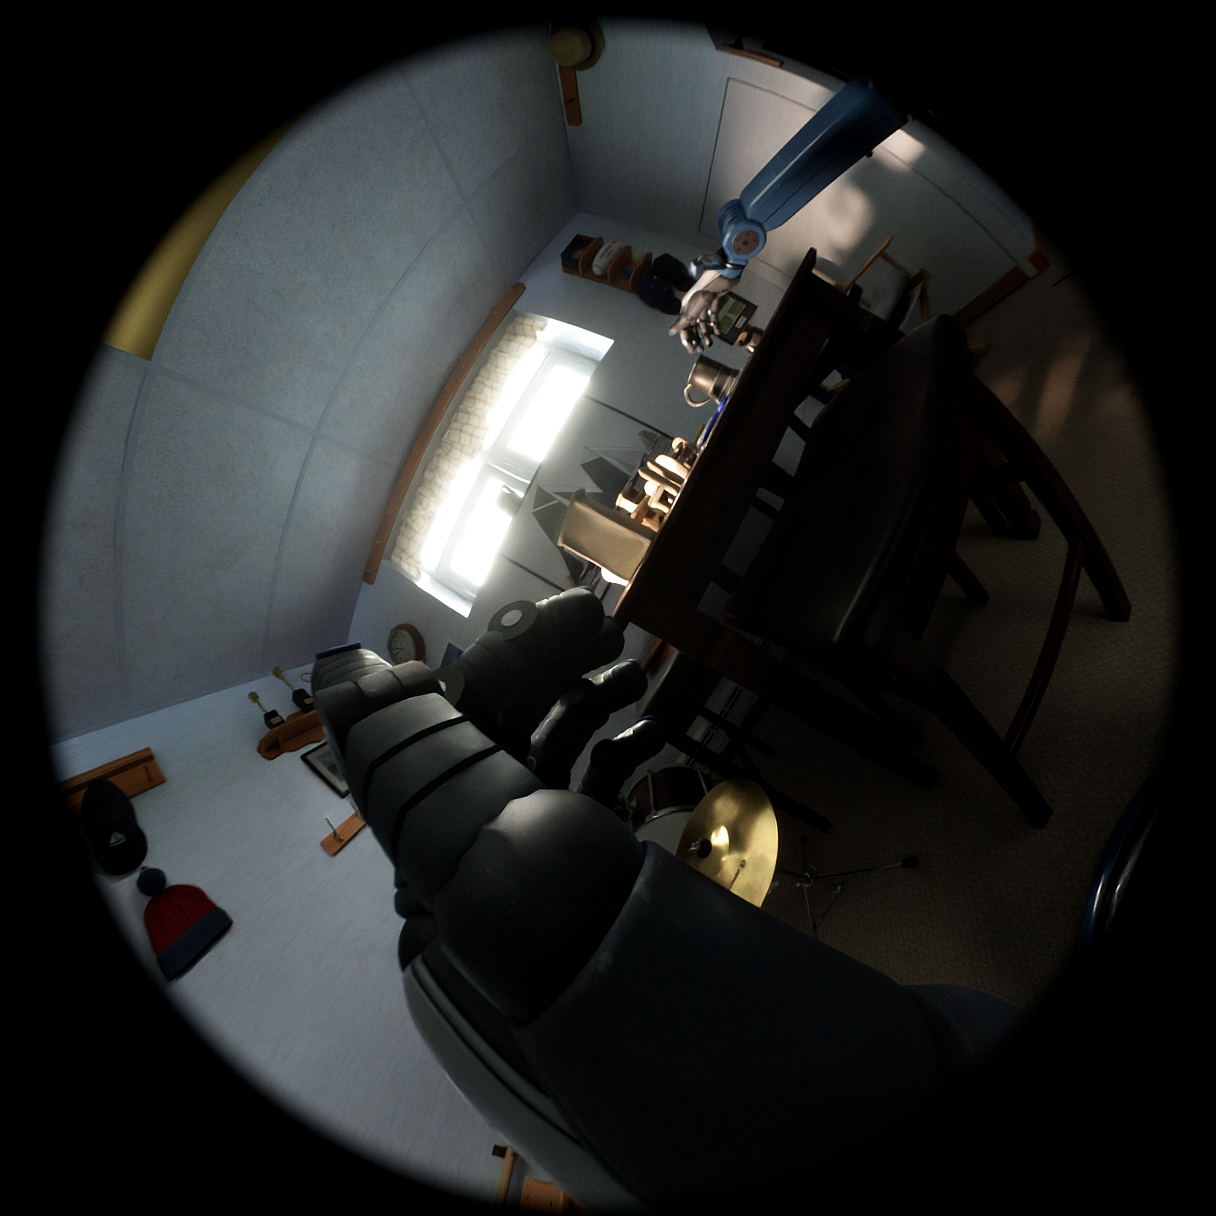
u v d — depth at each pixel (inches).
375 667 2.31
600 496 51.57
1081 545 6.39
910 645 8.33
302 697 38.71
